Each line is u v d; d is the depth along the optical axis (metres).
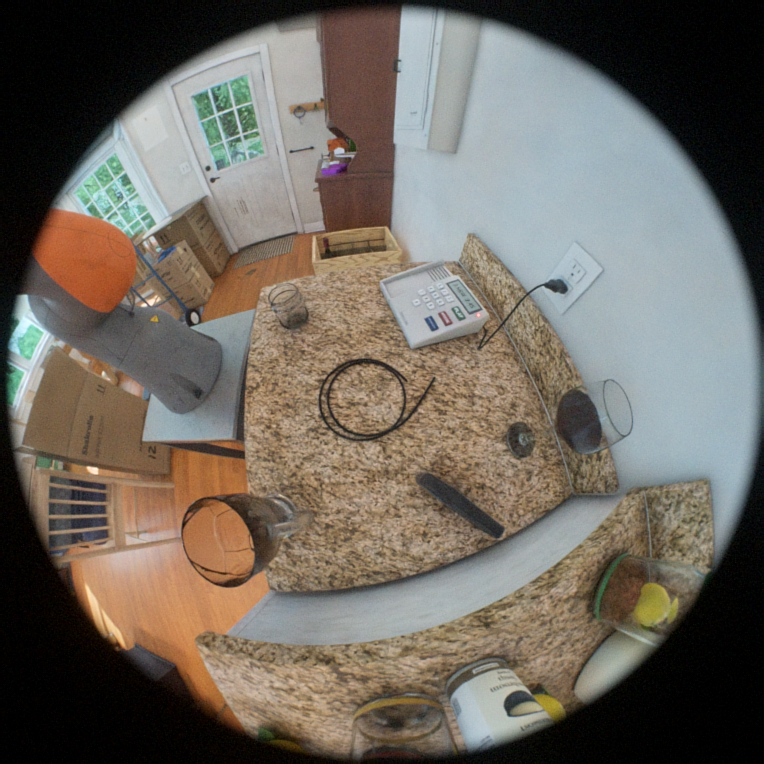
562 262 0.239
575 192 0.154
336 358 0.369
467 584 0.178
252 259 1.733
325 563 0.226
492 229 0.375
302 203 1.628
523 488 0.280
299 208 1.670
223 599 0.559
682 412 0.091
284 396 0.333
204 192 1.046
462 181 0.388
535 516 0.257
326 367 0.360
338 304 0.427
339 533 0.248
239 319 0.482
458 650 0.079
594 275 0.190
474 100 0.178
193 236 1.132
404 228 0.911
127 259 0.127
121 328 0.180
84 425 0.313
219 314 1.393
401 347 0.384
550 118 0.097
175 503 0.764
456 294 0.380
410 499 0.274
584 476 0.247
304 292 0.443
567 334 0.279
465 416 0.332
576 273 0.219
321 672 0.064
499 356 0.388
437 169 0.458
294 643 0.099
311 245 1.824
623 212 0.103
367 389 0.345
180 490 0.807
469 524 0.258
